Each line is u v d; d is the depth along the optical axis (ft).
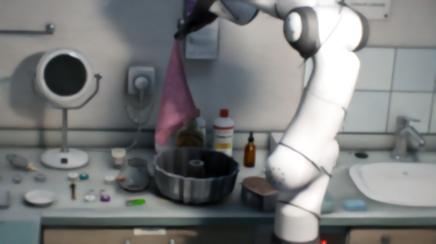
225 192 9.133
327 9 7.313
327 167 7.723
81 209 8.905
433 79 10.657
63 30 10.020
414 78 10.626
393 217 9.147
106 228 8.914
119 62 10.205
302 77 10.504
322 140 7.404
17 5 9.878
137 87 10.068
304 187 7.794
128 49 10.170
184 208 9.055
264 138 10.638
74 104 10.298
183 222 8.903
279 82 10.492
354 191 9.679
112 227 8.918
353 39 7.394
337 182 9.880
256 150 10.631
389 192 10.422
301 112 7.419
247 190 9.186
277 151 7.434
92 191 9.259
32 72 9.653
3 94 10.169
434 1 10.397
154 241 9.016
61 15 9.966
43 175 9.545
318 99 7.290
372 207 9.324
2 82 10.125
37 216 7.642
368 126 10.750
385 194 10.407
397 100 10.690
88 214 8.810
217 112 10.521
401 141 10.564
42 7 9.915
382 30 10.436
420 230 9.315
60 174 9.670
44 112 10.288
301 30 7.179
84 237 8.918
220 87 10.430
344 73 7.190
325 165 7.674
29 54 10.061
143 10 10.051
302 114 7.408
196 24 8.987
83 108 10.325
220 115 10.166
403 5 10.371
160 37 10.168
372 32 10.430
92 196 9.123
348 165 10.354
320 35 7.206
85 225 8.879
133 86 10.142
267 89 10.502
